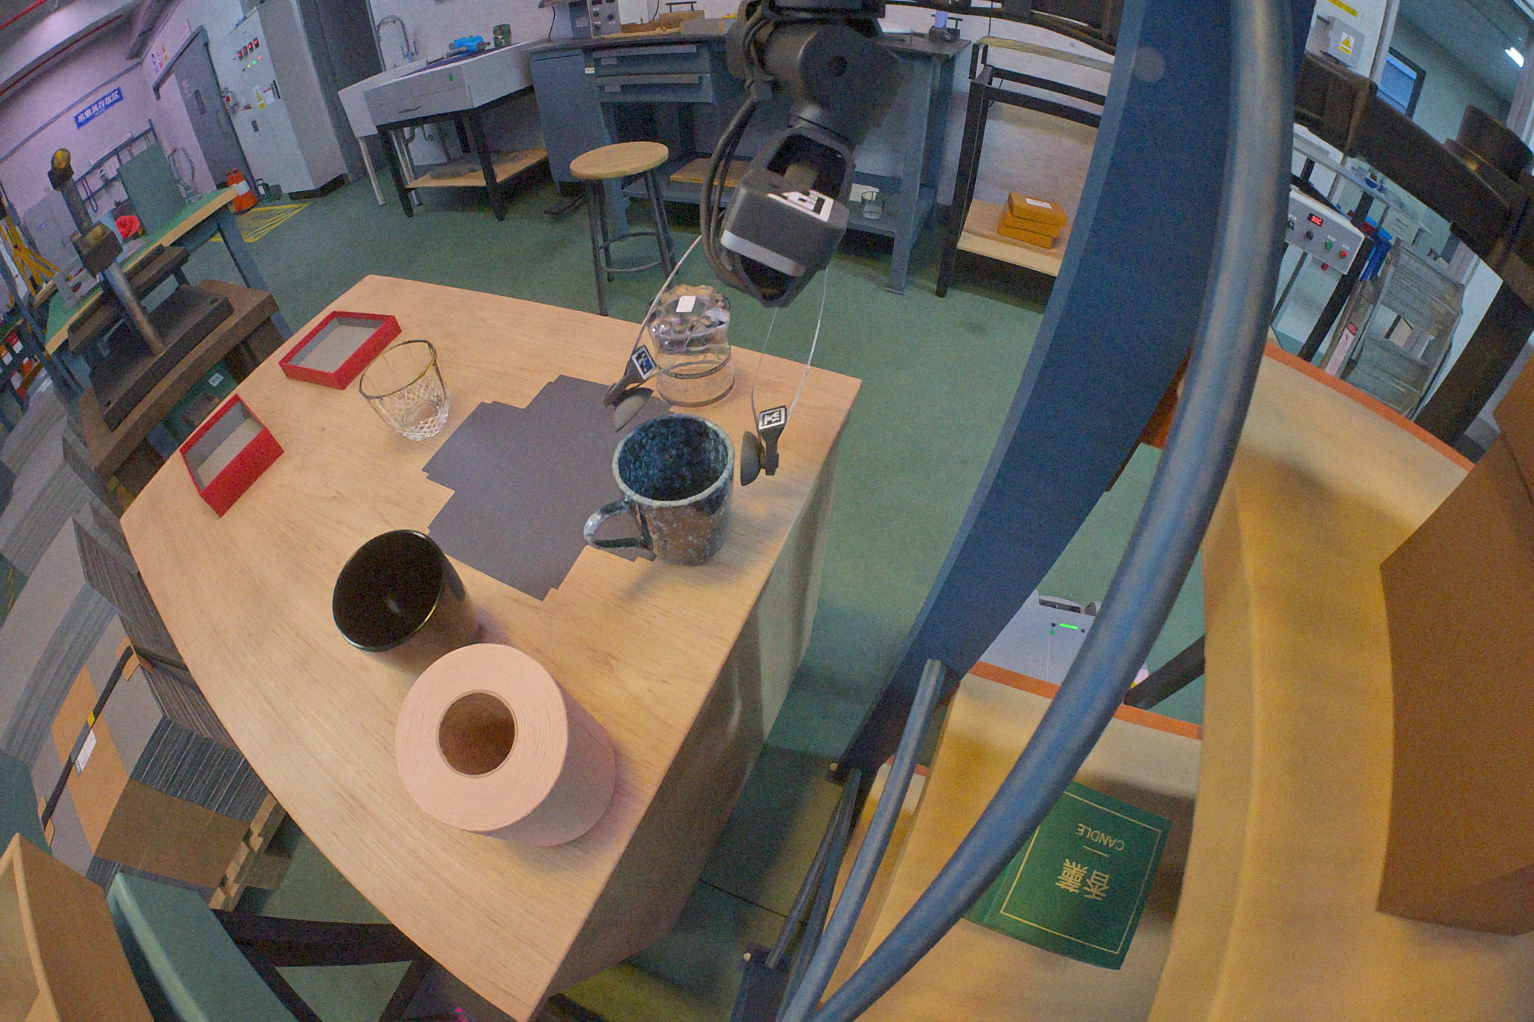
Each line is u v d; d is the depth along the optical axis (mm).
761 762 881
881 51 230
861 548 1160
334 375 577
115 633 528
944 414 1415
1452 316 748
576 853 289
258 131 3220
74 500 838
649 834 383
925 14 1548
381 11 2177
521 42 2119
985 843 123
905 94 1827
